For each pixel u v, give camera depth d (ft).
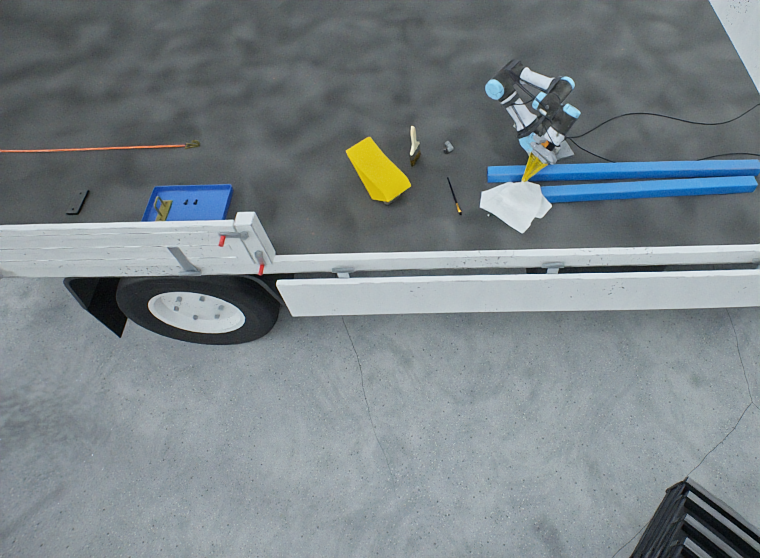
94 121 7.963
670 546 5.547
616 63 8.390
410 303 6.815
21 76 8.643
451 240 6.523
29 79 8.597
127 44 9.074
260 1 9.686
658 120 7.629
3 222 6.883
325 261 6.422
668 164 6.924
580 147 7.344
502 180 7.001
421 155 7.371
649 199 6.806
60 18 9.603
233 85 8.335
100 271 6.582
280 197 6.997
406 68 8.468
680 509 6.210
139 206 6.974
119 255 6.206
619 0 9.399
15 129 7.911
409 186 6.673
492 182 7.037
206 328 8.815
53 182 7.269
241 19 9.373
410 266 6.539
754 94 7.905
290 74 8.453
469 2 9.477
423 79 8.304
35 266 6.404
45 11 9.735
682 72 8.227
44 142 7.735
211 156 7.460
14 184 7.267
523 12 9.256
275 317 8.486
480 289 6.545
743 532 5.967
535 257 6.386
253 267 6.520
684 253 6.336
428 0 9.548
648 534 6.761
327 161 7.350
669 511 6.558
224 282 7.547
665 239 6.445
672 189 6.695
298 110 7.963
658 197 6.821
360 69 8.482
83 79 8.562
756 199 6.758
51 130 7.881
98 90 8.385
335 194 7.003
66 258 6.257
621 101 7.881
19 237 5.872
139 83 8.445
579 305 6.878
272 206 6.913
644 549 6.394
